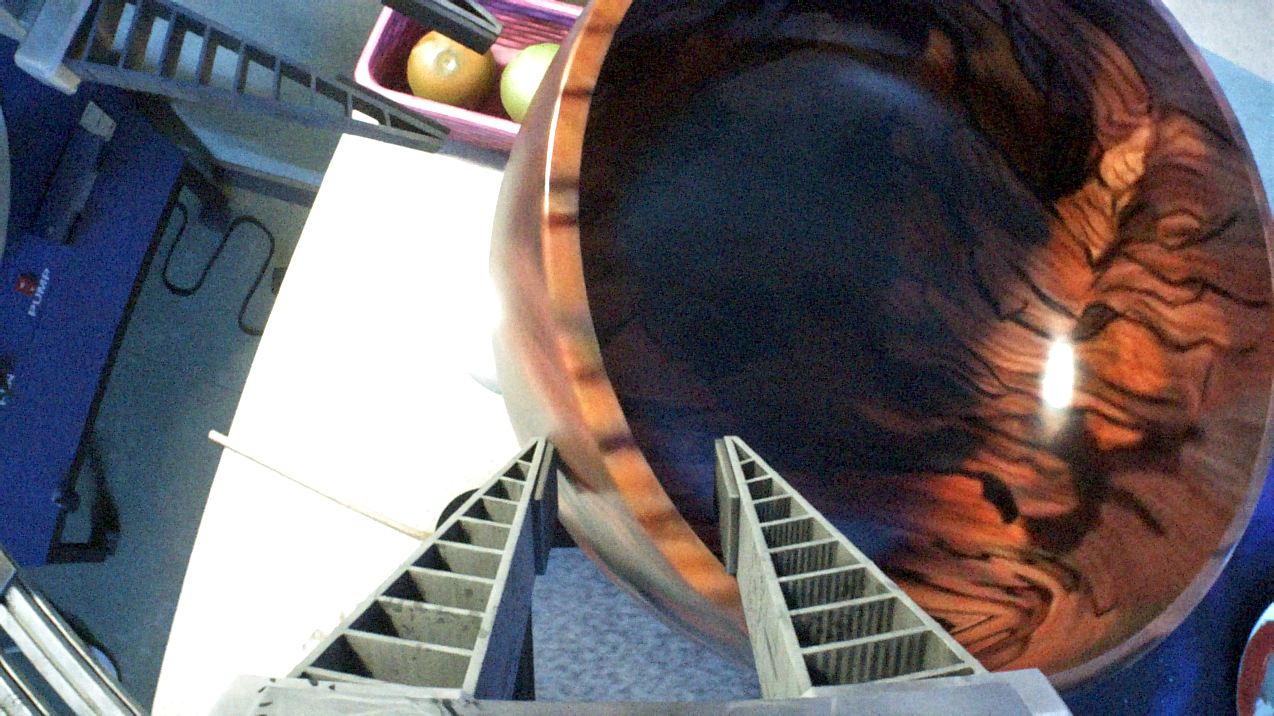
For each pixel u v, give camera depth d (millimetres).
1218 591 569
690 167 302
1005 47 282
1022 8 261
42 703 505
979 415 313
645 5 239
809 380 311
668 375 294
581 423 166
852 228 321
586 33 175
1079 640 207
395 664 110
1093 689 551
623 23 236
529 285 176
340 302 582
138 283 1106
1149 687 553
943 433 312
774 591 123
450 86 564
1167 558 217
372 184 600
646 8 243
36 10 171
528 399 193
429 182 602
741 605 165
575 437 172
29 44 168
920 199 323
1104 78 260
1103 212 292
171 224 1355
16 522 924
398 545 553
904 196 323
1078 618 223
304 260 587
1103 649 190
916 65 304
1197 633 562
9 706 483
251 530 549
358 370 574
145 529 1255
